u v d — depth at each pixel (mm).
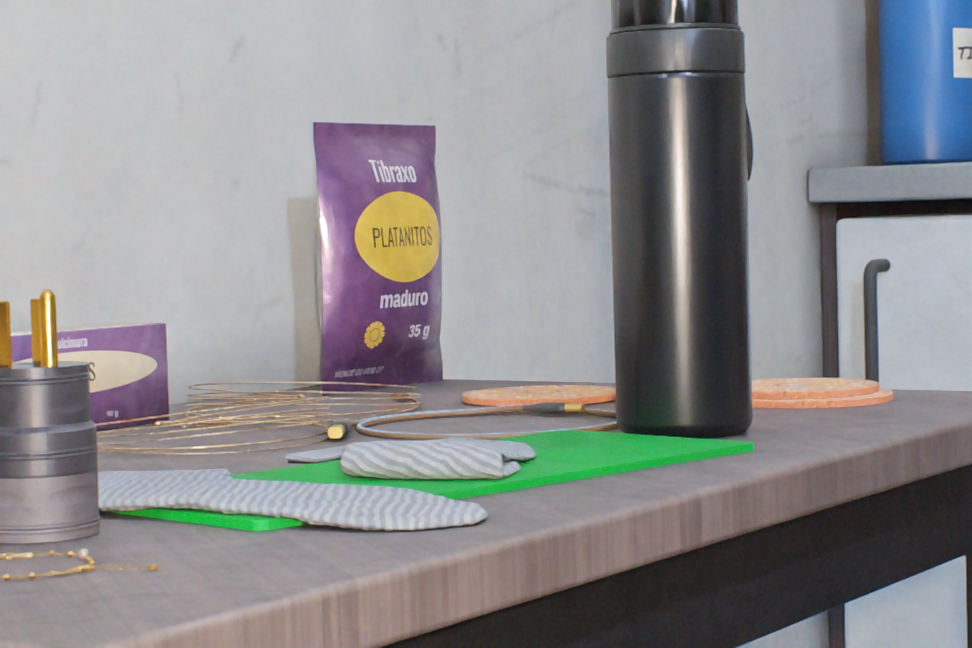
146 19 1332
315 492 823
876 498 1077
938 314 2078
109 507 819
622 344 1056
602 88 1803
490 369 1660
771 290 2075
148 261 1334
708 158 1033
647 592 879
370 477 898
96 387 1176
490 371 1660
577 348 1770
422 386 1429
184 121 1362
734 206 1043
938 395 1249
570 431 1066
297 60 1458
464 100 1629
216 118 1388
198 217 1373
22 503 759
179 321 1358
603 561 790
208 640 605
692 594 912
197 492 822
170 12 1351
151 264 1337
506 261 1679
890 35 2177
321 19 1481
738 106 1046
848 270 2130
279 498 809
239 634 616
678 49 1028
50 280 1263
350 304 1377
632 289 1046
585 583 837
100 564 694
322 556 712
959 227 2061
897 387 2107
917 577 2106
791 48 2112
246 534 767
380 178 1397
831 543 1031
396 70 1555
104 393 1181
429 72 1590
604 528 791
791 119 2112
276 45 1439
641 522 814
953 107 2156
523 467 918
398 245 1402
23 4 1245
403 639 689
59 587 665
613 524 797
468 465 871
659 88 1031
